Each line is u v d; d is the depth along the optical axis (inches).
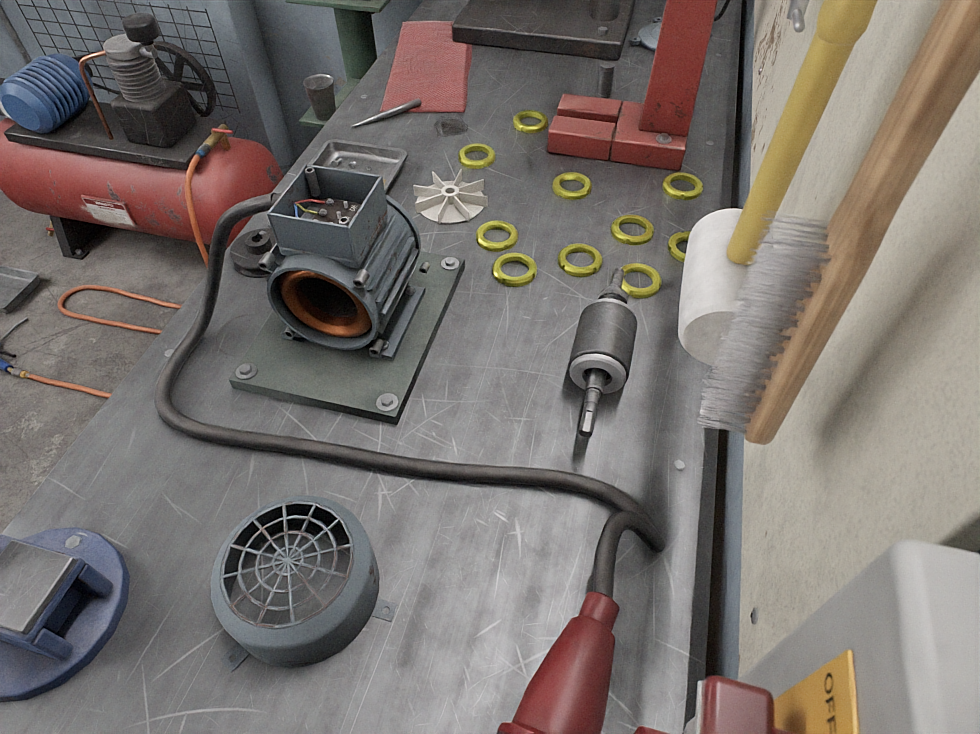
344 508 22.88
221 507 25.32
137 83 66.50
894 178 8.05
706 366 29.56
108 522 24.97
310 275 26.11
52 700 21.02
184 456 26.81
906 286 10.64
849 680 7.18
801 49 22.78
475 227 36.00
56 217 82.36
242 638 20.14
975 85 9.69
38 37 85.20
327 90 59.14
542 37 48.06
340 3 58.79
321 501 22.81
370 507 25.26
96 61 85.67
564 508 25.15
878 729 6.49
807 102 12.48
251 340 30.84
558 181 38.03
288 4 72.61
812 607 11.82
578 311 31.83
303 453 26.40
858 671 7.14
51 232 84.92
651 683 21.16
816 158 17.84
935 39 7.03
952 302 9.08
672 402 28.30
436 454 26.75
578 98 41.65
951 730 5.74
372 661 21.68
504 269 33.81
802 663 8.72
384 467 25.89
